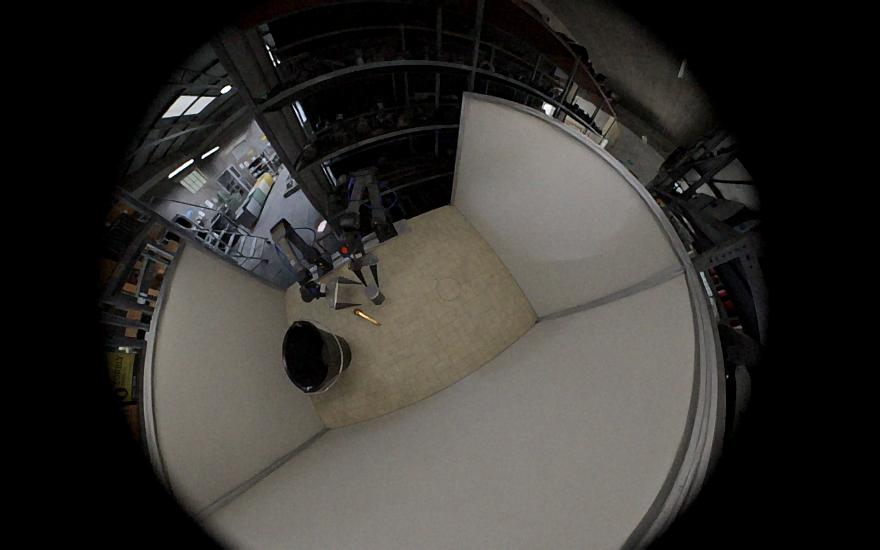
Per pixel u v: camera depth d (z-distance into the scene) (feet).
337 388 2.010
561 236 1.424
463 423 0.992
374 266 1.959
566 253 1.457
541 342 1.628
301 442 0.997
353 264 1.646
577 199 0.992
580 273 1.354
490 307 2.574
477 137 1.606
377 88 3.600
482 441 0.664
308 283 1.672
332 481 0.416
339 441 1.179
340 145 2.551
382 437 1.169
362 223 6.022
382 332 2.410
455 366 2.234
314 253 2.224
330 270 2.638
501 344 2.348
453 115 2.825
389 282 2.719
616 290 0.910
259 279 1.829
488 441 0.638
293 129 2.650
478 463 0.478
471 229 3.161
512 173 1.571
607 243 0.876
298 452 0.796
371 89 3.529
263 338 1.529
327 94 2.687
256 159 9.223
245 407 0.593
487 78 2.114
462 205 3.128
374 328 2.429
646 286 0.527
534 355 1.457
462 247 2.990
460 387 1.864
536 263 2.049
